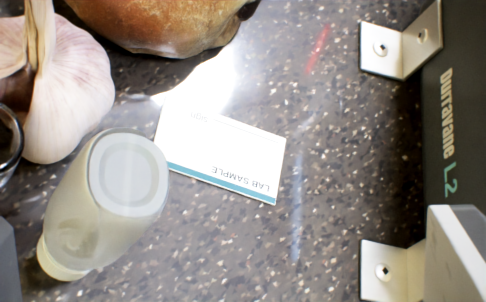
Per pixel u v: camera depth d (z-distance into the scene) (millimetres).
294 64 446
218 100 423
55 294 362
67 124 352
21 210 370
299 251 409
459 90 418
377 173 440
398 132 454
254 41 442
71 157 386
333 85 450
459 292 138
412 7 488
